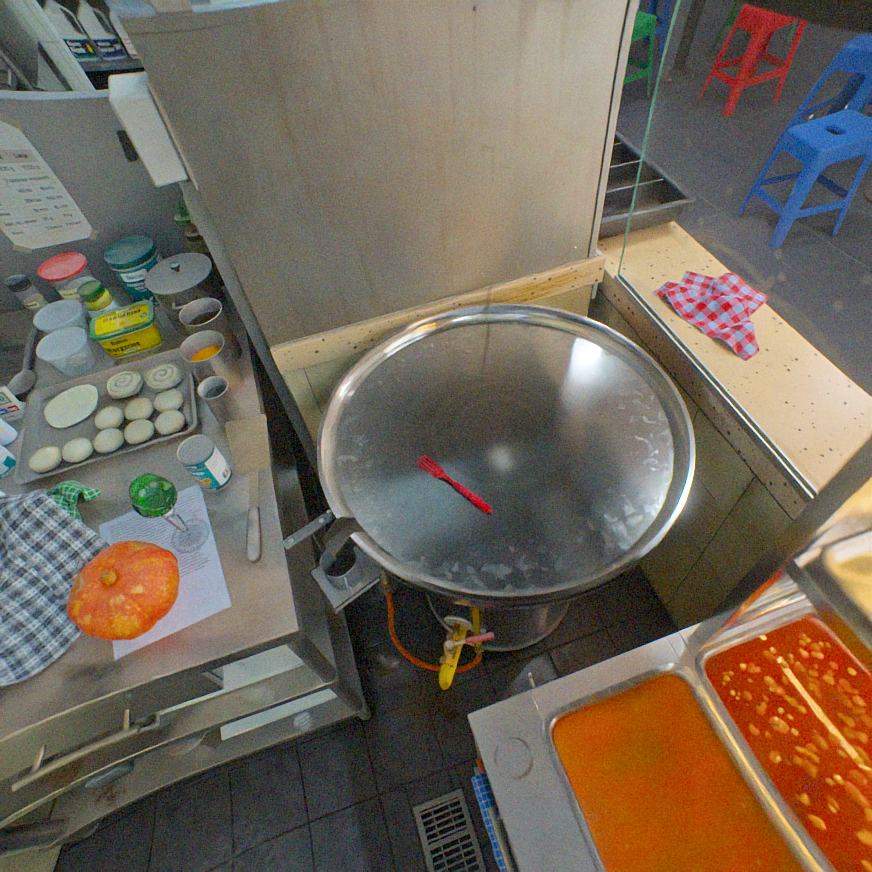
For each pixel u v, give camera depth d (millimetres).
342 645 1642
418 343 1338
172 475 1175
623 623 1743
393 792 1513
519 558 977
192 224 1434
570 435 1133
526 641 1592
